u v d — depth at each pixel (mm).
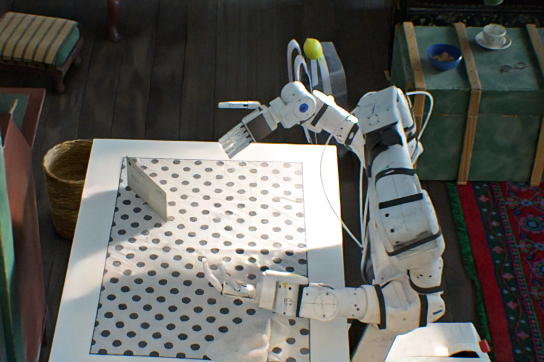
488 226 4842
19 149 3722
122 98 5570
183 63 5805
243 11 6194
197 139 5319
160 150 3951
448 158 4989
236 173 3853
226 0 6282
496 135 4917
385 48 5913
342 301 3129
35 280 4080
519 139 4925
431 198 4996
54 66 5465
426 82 4833
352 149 3657
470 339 3811
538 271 4632
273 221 3667
